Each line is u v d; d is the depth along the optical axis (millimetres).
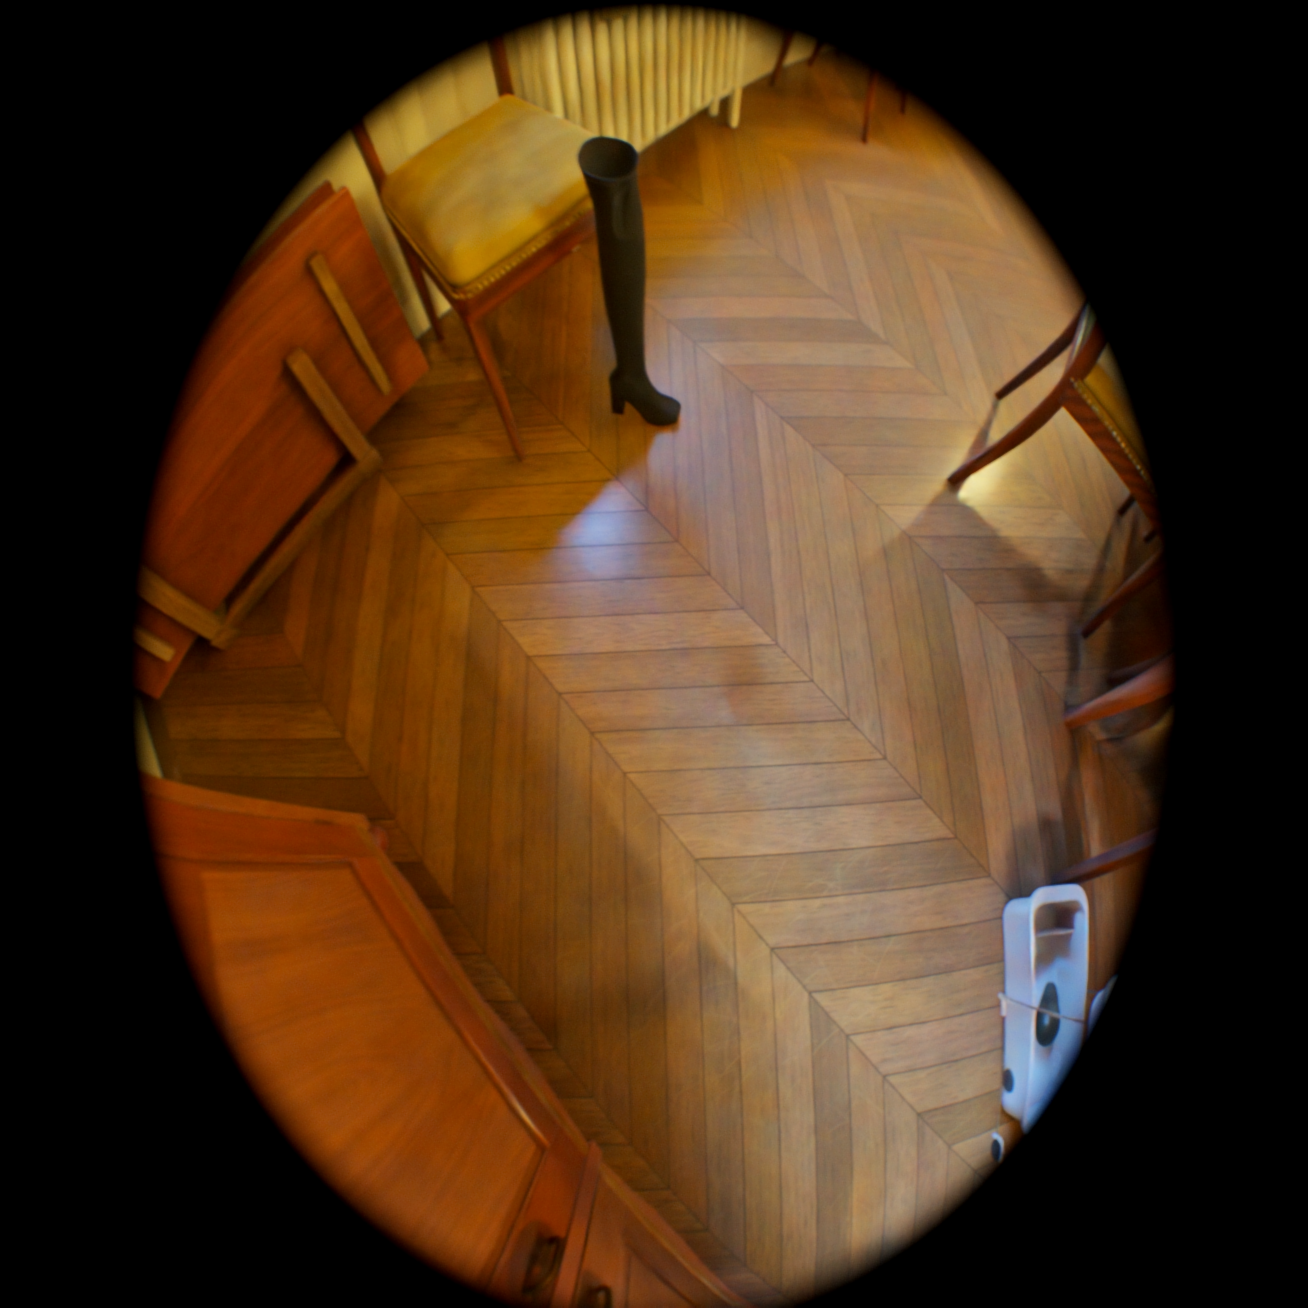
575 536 1141
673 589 1104
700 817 981
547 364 1272
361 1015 546
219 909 445
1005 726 1014
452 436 1220
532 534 1145
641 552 1129
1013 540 1127
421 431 1228
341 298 900
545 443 1208
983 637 1065
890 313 1311
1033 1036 765
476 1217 456
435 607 1103
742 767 1004
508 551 1135
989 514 1145
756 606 1091
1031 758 995
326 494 1130
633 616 1090
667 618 1087
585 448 1202
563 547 1135
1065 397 802
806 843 965
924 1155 808
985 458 1043
